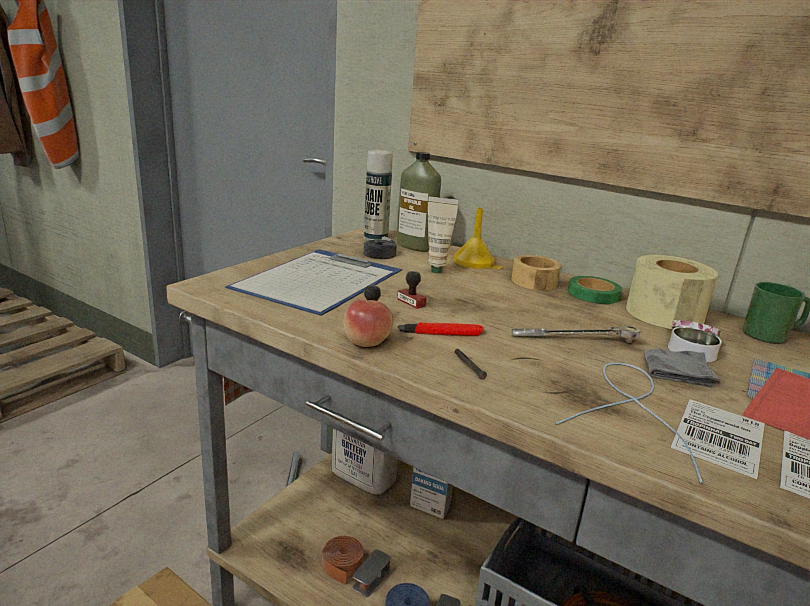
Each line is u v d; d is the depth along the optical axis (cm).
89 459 199.8
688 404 86.1
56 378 245.4
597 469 73.5
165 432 216.8
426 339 100.3
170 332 259.1
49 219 275.8
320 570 136.9
